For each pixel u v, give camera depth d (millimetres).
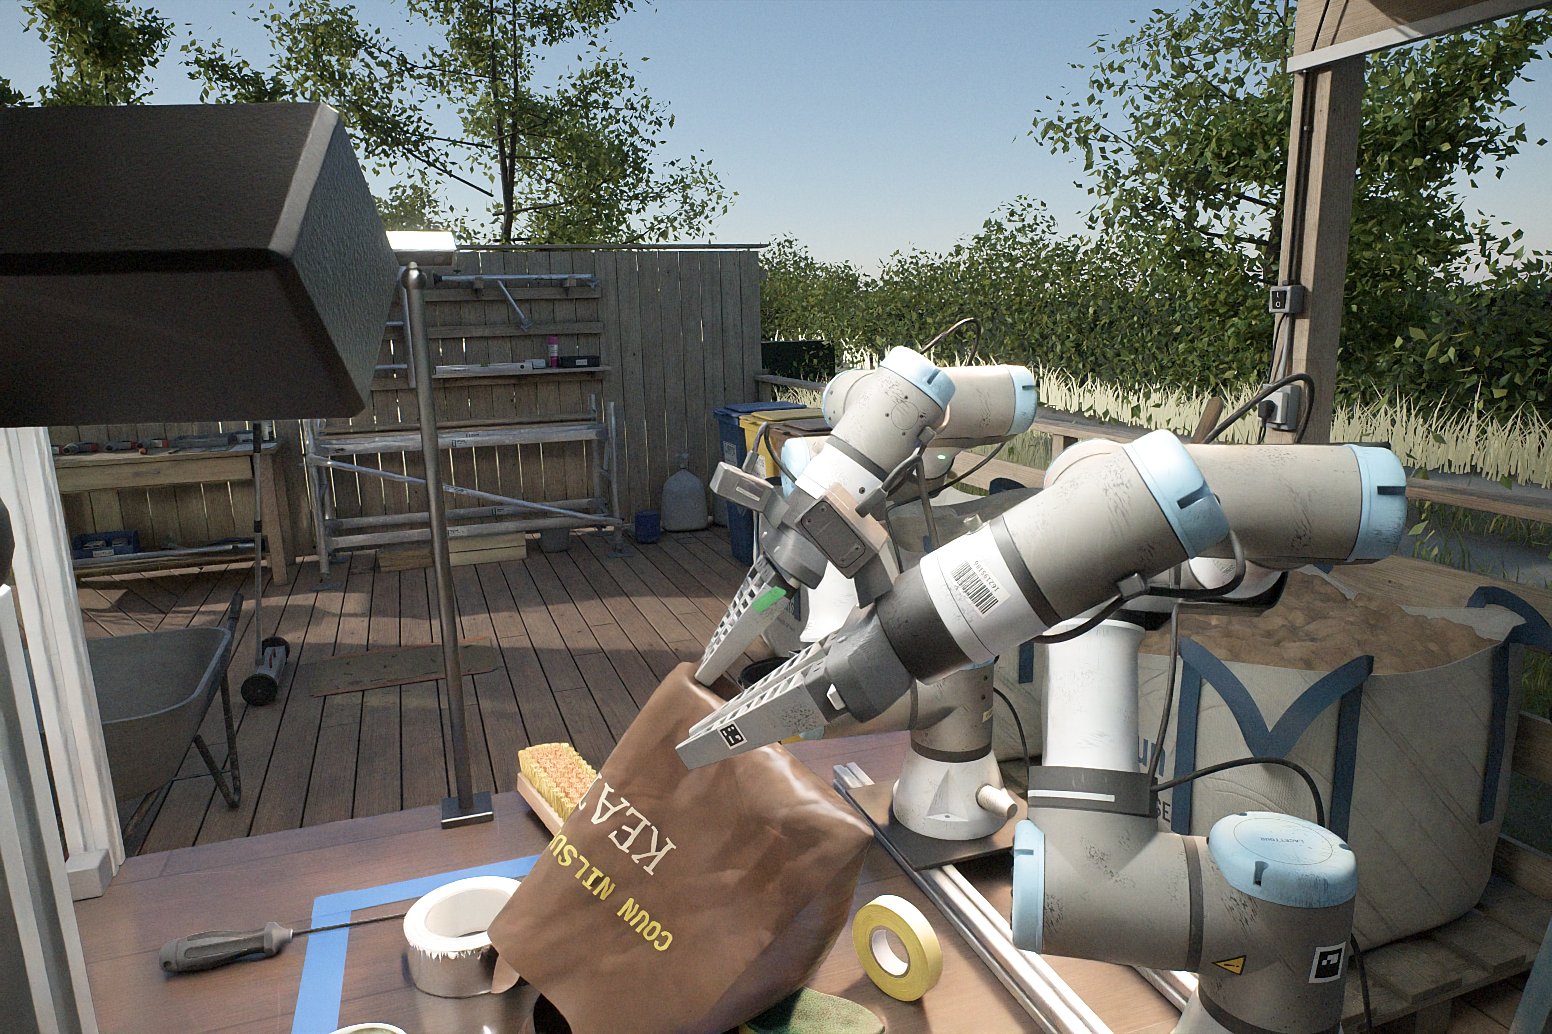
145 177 106
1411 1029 2011
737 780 759
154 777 2570
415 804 3148
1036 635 502
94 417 117
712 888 795
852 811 708
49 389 113
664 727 796
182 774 3396
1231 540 531
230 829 3022
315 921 1009
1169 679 701
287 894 1057
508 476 6680
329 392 115
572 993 756
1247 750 1928
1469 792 2060
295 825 3036
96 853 1080
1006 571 481
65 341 107
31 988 130
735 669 4250
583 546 6533
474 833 1172
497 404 6566
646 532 6535
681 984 789
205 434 5954
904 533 3322
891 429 765
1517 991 2188
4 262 99
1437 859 2074
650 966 786
